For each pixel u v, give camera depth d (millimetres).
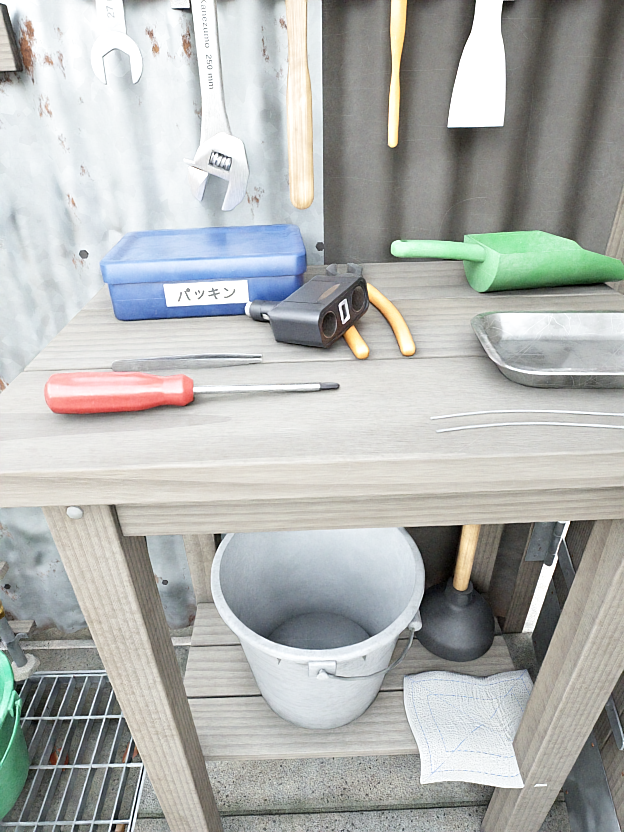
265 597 797
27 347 755
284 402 379
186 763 585
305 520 402
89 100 595
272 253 501
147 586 466
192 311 520
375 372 416
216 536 828
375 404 374
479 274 563
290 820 834
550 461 323
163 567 983
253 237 571
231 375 417
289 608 840
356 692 651
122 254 523
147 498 331
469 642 769
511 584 1037
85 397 349
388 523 406
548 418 353
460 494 392
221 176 580
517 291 570
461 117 558
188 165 622
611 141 628
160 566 981
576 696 530
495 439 334
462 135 620
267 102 595
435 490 333
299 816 839
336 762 907
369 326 496
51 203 652
